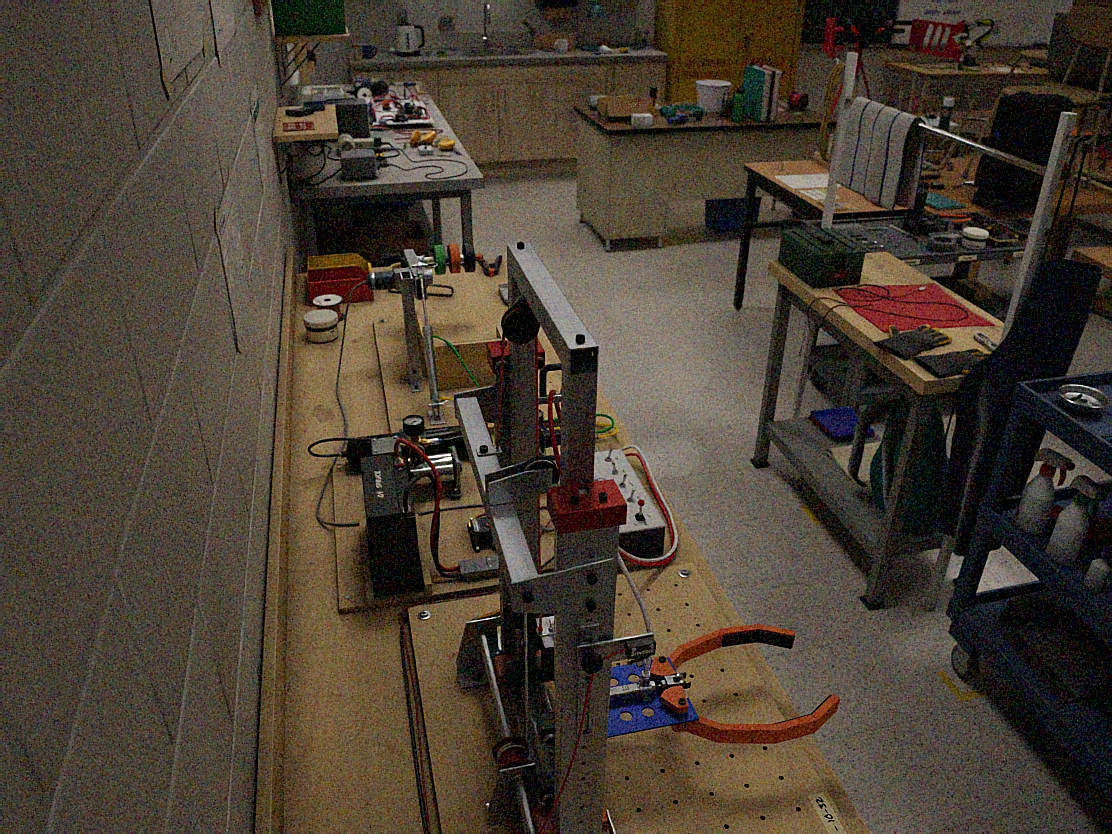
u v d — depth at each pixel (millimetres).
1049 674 2118
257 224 1965
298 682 1311
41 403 515
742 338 4296
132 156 818
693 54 6762
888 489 2526
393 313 2520
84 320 617
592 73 6531
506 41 6804
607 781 1144
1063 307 2016
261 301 1854
